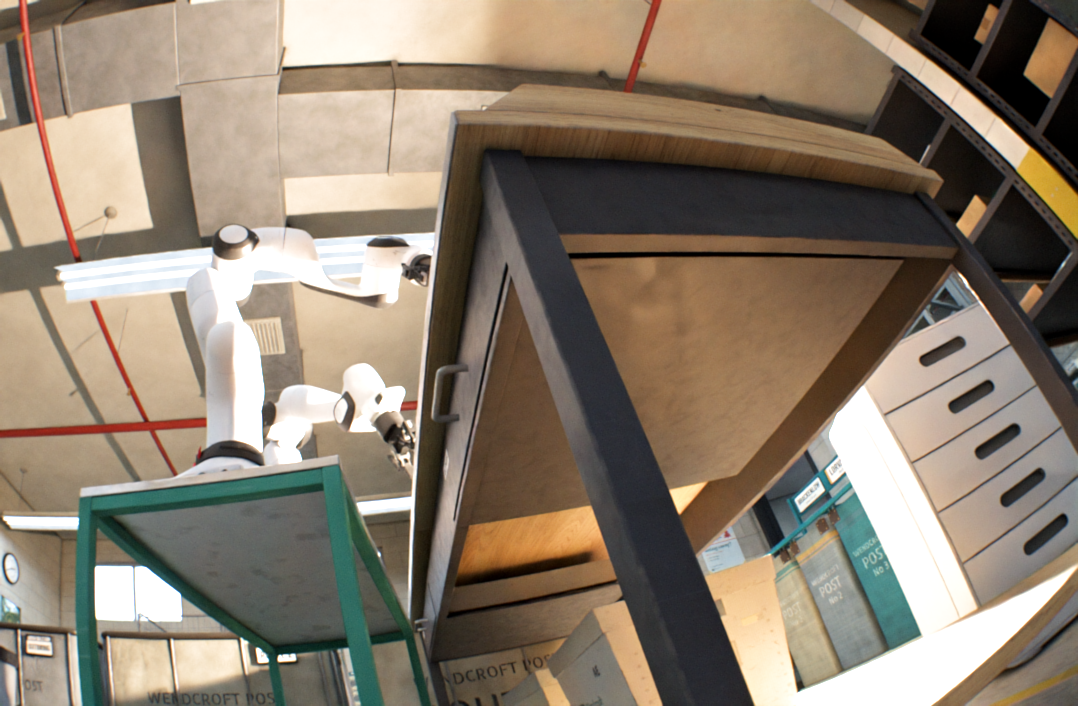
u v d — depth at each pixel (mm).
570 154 637
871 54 3628
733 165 711
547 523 1418
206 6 2016
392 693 1855
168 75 2185
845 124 3928
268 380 3997
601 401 420
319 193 3417
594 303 636
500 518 997
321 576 1129
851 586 2506
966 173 2117
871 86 3871
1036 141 1468
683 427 925
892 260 743
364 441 5552
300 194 3374
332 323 4278
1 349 3216
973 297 1845
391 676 1898
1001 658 329
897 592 2229
